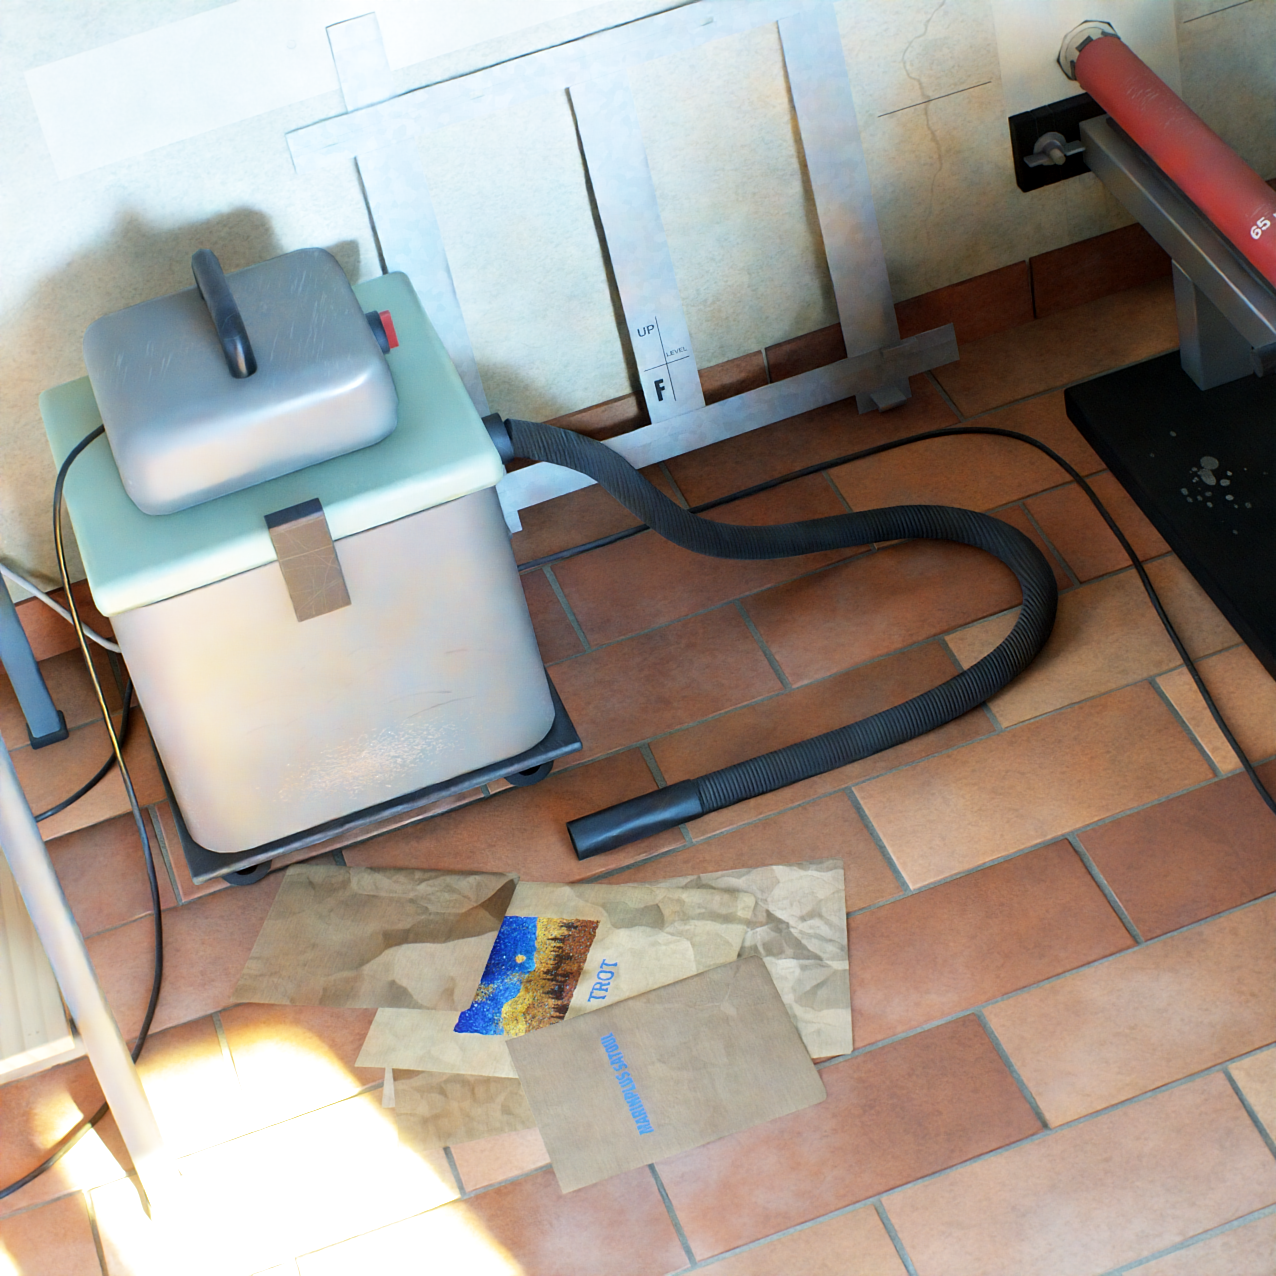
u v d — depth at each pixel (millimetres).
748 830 2828
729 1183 2509
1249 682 2852
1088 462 3151
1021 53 3169
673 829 2848
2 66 2843
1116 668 2903
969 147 3218
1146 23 3193
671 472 3273
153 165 2950
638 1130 2571
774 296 3253
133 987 2818
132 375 2690
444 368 2780
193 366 2682
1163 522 2992
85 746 3102
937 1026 2599
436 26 2955
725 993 2670
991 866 2733
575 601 3133
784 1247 2447
